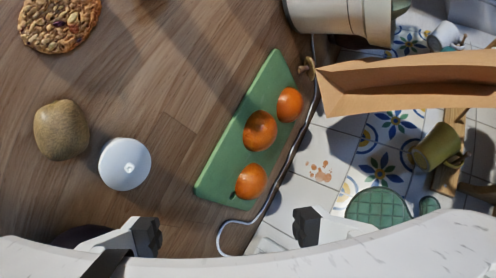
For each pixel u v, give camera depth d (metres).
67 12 0.112
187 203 0.296
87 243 0.063
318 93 0.560
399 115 0.443
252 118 0.333
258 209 0.482
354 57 0.579
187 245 0.323
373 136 0.460
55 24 0.107
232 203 0.374
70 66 0.136
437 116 0.388
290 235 0.464
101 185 0.188
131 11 0.160
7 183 0.109
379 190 0.353
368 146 0.457
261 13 0.294
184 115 0.249
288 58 0.390
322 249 0.053
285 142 0.465
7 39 0.084
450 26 0.346
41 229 0.140
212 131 0.294
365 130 0.476
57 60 0.125
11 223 0.112
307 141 0.547
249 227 0.477
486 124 0.303
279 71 0.364
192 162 0.282
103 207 0.195
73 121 0.127
